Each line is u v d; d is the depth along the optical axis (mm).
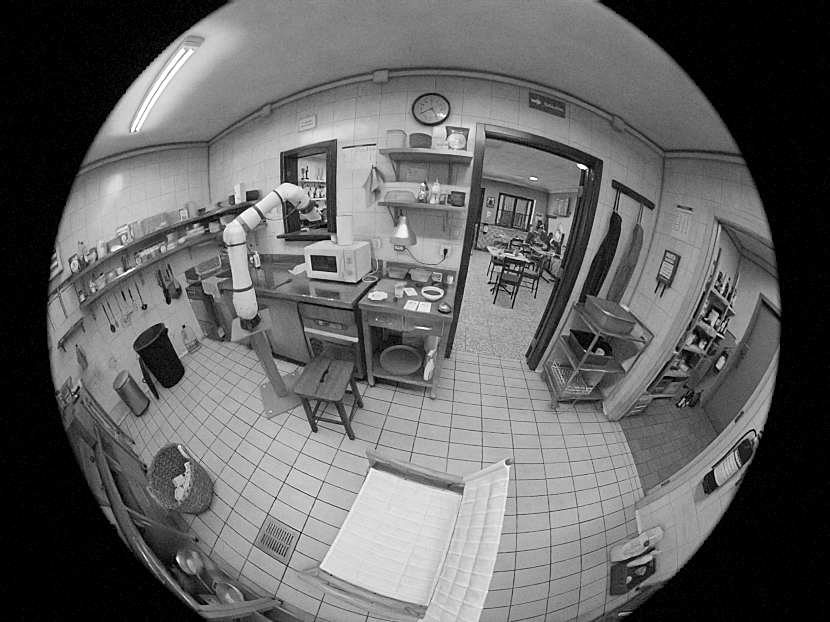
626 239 1126
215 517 522
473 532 365
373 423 1438
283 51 388
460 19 284
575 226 1374
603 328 1157
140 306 974
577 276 1411
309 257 1465
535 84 719
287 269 1769
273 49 333
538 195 5435
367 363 1583
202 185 1417
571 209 4061
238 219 830
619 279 1226
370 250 1639
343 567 363
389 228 1568
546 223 5509
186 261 1544
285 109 1060
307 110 1077
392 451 1258
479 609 129
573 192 3859
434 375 1651
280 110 1062
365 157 1289
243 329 1081
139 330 972
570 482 954
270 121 1122
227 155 1309
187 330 1597
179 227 1313
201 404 1207
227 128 1113
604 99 506
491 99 891
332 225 1610
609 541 437
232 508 640
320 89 946
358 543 463
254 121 1107
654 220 926
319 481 998
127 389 643
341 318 1374
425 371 1555
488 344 2366
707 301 694
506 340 2452
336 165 1346
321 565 352
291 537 634
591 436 1250
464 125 1051
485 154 3128
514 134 997
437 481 706
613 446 1106
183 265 1511
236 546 430
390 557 427
